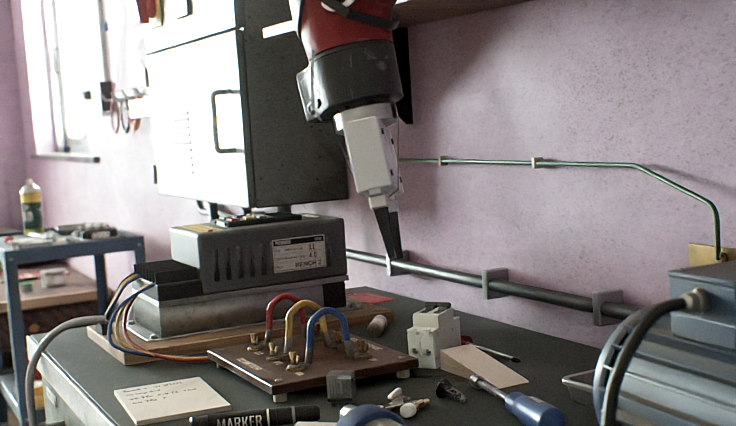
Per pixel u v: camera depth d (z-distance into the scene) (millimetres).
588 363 1253
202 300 1485
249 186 1885
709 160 1143
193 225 1600
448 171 1641
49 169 4882
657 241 1230
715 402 667
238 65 1862
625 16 1239
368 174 924
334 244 1574
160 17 2250
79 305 3866
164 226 3177
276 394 1155
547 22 1375
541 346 1356
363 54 947
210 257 1487
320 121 1030
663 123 1201
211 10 1958
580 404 1087
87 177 4125
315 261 1561
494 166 1523
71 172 4409
